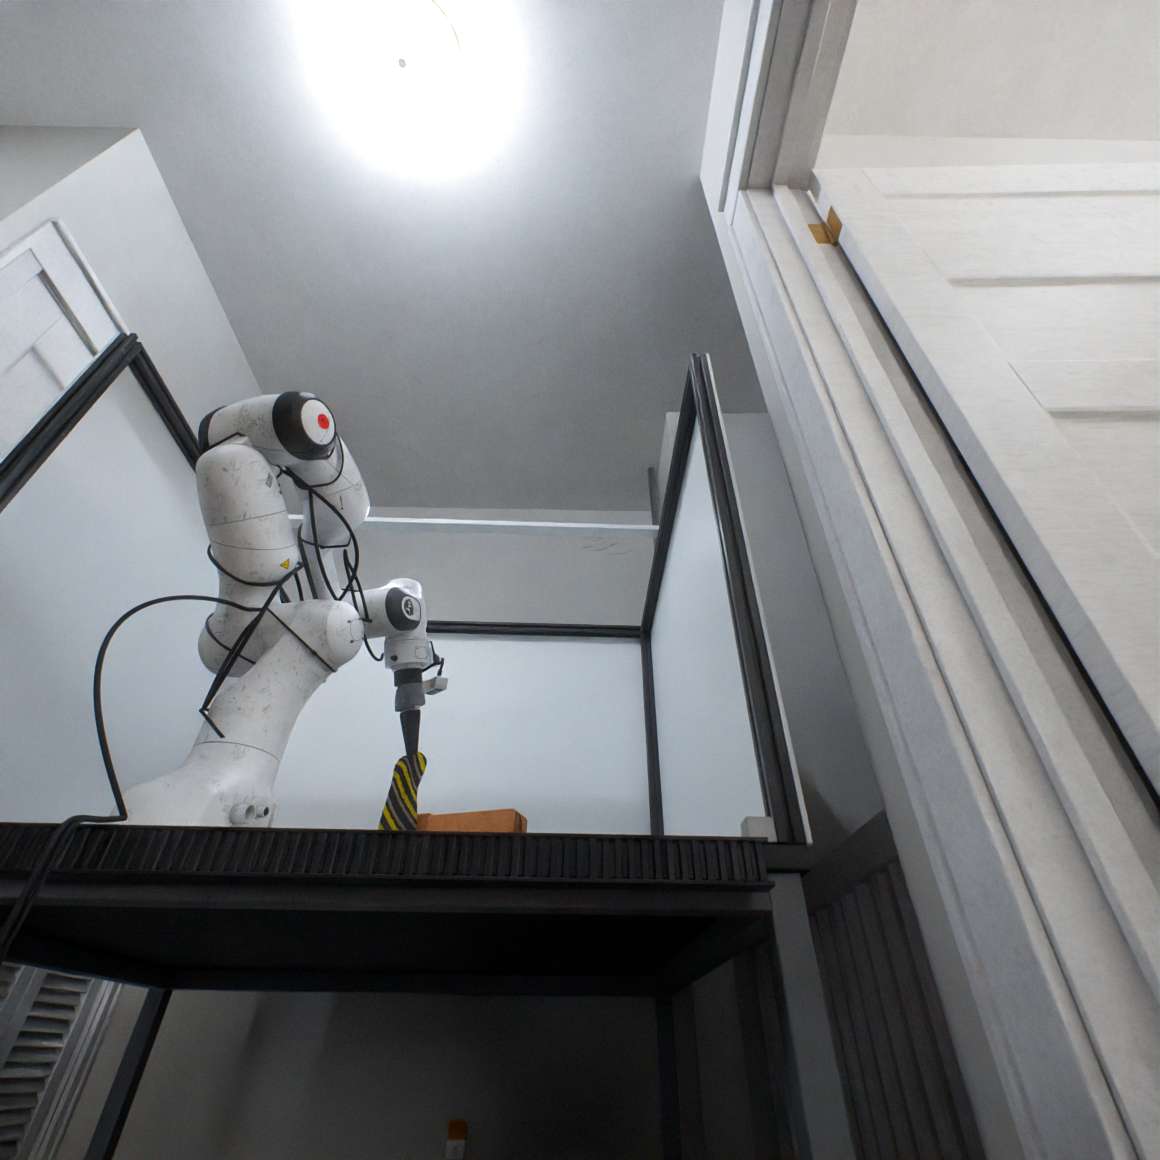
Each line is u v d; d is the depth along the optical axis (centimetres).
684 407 128.4
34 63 173.4
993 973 48.8
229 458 86.3
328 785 164.4
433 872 57.8
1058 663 59.4
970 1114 62.6
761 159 131.5
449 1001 180.4
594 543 295.9
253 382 251.0
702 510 120.8
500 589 277.4
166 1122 162.8
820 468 86.4
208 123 184.0
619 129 184.2
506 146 187.9
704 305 226.4
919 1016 72.7
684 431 134.0
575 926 88.0
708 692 111.0
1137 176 126.2
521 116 181.9
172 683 138.0
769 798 66.7
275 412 89.8
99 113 182.3
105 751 63.7
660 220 203.8
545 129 184.4
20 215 146.9
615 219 203.7
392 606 115.2
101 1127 117.3
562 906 59.9
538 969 127.8
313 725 175.0
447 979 134.2
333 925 89.2
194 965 128.0
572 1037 175.5
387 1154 159.5
